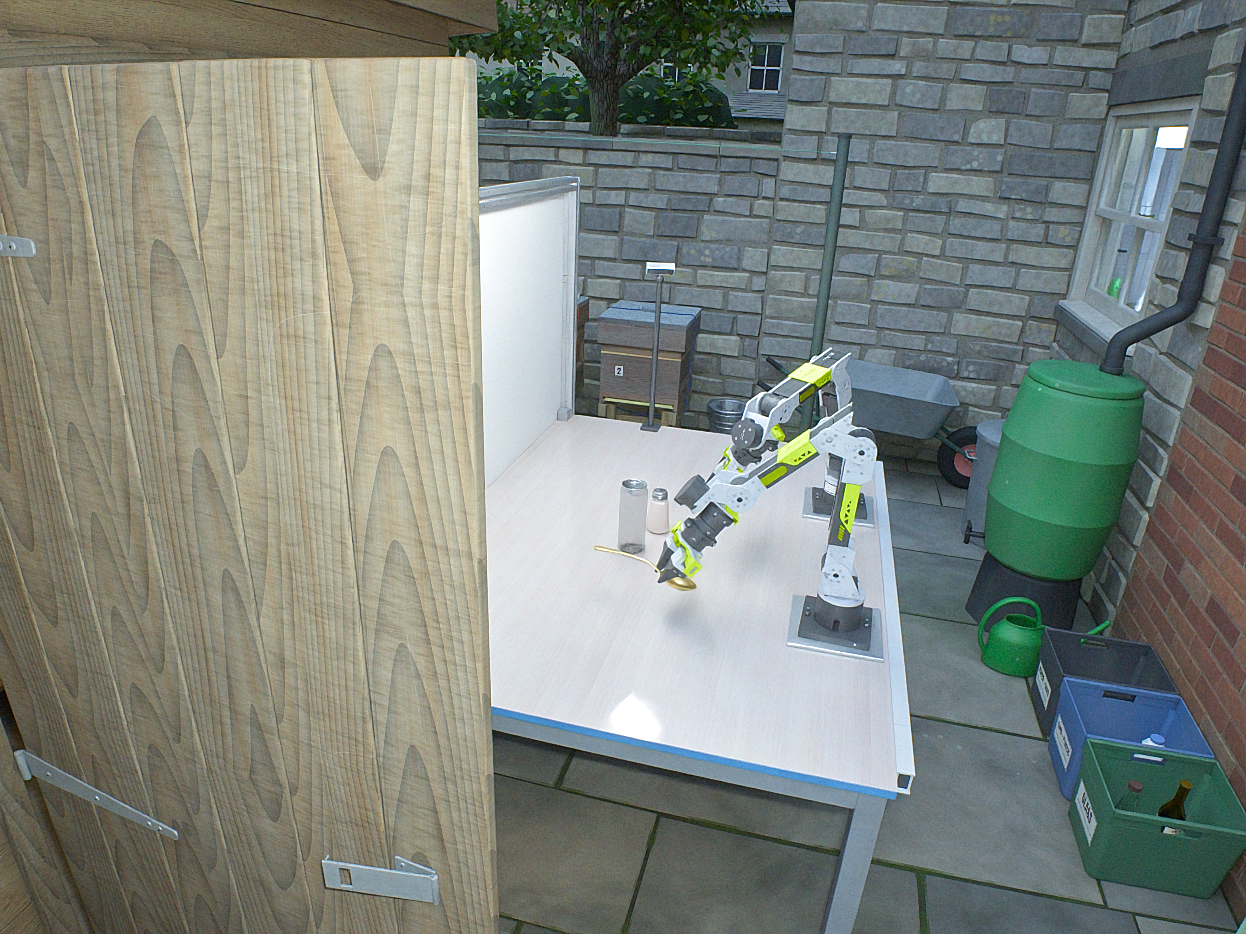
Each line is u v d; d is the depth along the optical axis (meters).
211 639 0.806
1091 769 2.187
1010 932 1.962
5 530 0.884
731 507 1.550
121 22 1.093
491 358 2.093
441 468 0.616
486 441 2.140
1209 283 2.670
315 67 0.533
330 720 0.781
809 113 4.379
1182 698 2.486
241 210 0.598
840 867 1.326
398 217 0.551
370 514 0.661
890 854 2.187
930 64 4.133
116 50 1.071
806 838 2.232
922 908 2.031
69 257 0.686
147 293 0.666
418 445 0.616
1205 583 2.465
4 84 0.644
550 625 1.604
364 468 0.645
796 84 4.337
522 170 4.941
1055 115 4.078
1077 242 4.276
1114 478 2.828
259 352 0.642
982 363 4.635
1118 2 3.808
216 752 0.881
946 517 4.222
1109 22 3.843
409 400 0.604
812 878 2.107
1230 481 2.394
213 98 0.572
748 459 1.805
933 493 4.505
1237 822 2.015
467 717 0.706
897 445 4.949
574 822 2.254
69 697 0.966
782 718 1.374
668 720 1.358
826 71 4.282
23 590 0.916
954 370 4.689
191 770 0.916
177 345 0.674
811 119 4.386
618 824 2.254
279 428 0.664
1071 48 3.945
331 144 0.550
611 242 4.963
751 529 2.032
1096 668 2.789
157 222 0.634
